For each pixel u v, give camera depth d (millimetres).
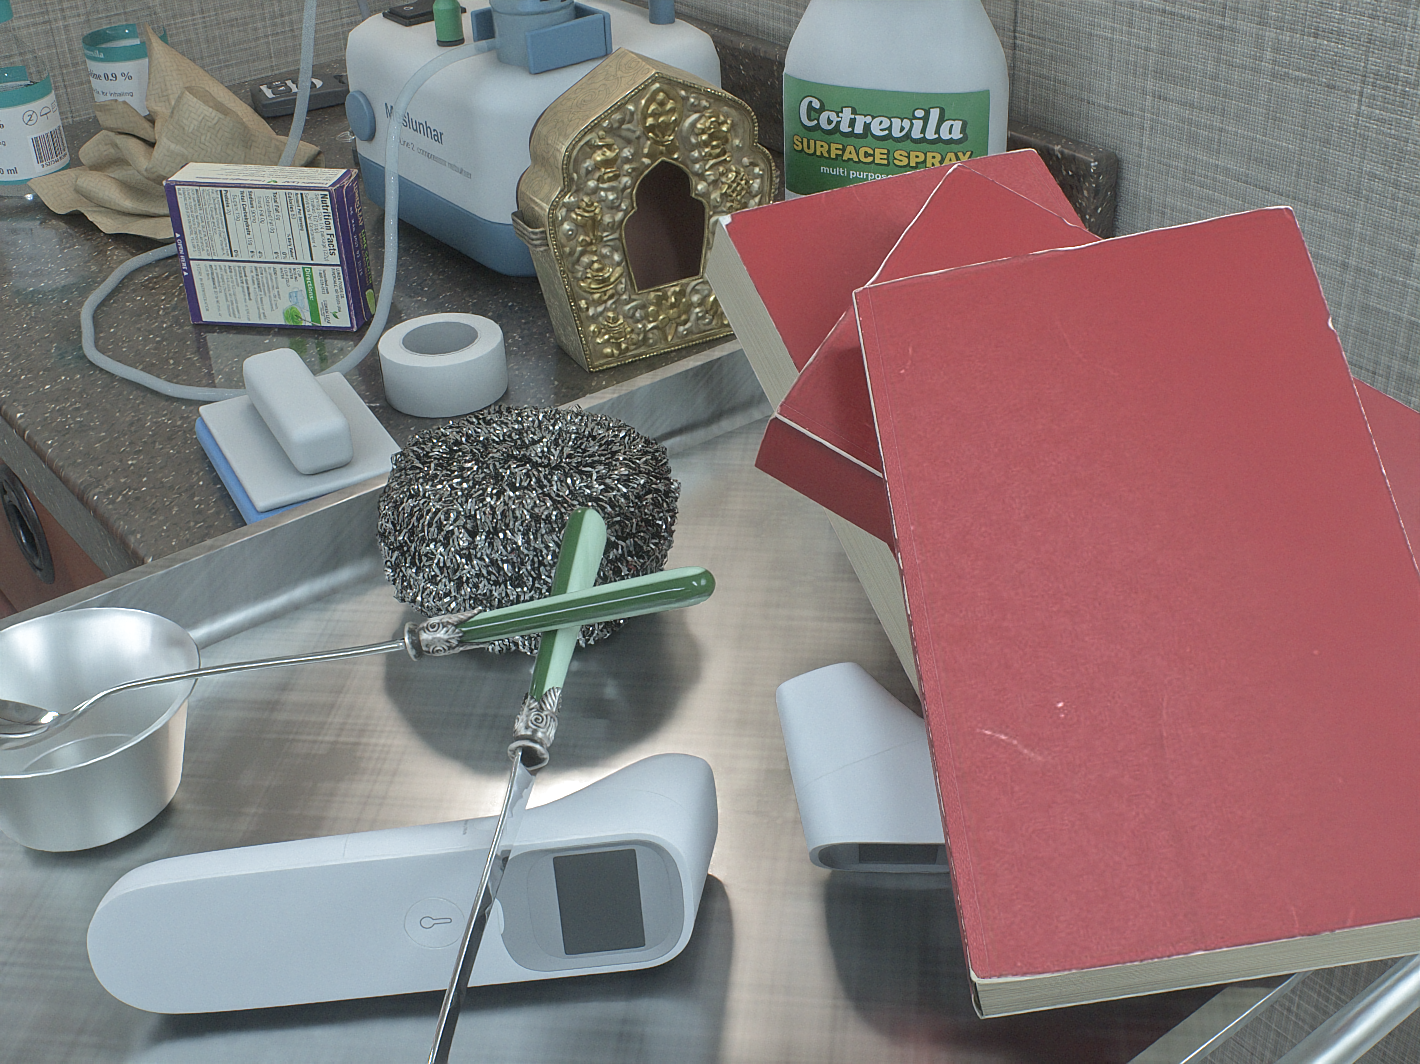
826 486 453
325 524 547
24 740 417
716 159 755
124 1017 401
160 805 454
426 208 886
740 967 407
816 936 414
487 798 462
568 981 405
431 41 862
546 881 391
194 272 818
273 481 666
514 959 397
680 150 746
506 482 500
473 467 510
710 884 431
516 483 503
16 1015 403
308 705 500
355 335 818
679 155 745
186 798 467
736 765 469
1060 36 828
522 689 502
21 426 755
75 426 751
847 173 808
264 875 383
